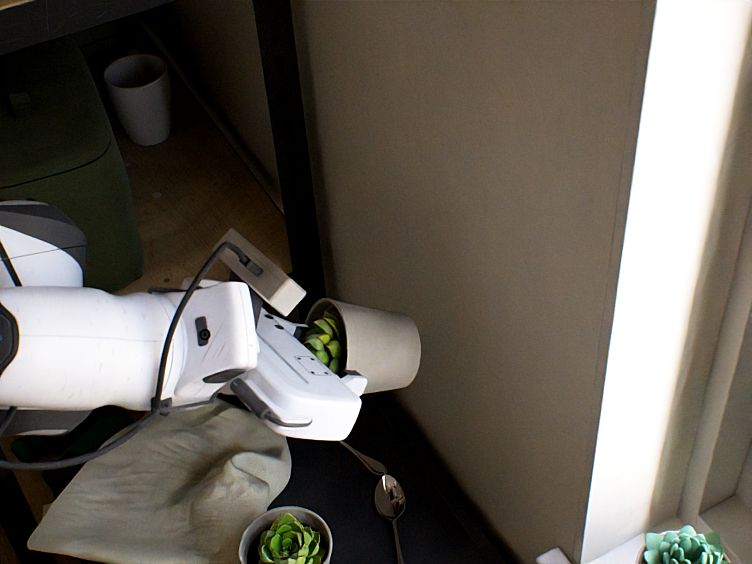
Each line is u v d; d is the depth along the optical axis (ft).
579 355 2.785
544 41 2.376
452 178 3.076
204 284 3.113
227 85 4.861
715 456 3.111
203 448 4.109
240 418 4.143
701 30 2.091
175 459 4.083
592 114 2.315
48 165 3.766
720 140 2.336
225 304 2.621
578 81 2.315
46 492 5.319
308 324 3.296
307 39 3.713
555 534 3.382
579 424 2.937
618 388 2.765
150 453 4.101
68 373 2.457
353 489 3.956
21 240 2.720
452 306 3.440
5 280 2.700
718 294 2.723
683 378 2.900
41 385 2.436
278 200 4.818
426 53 2.925
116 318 2.549
